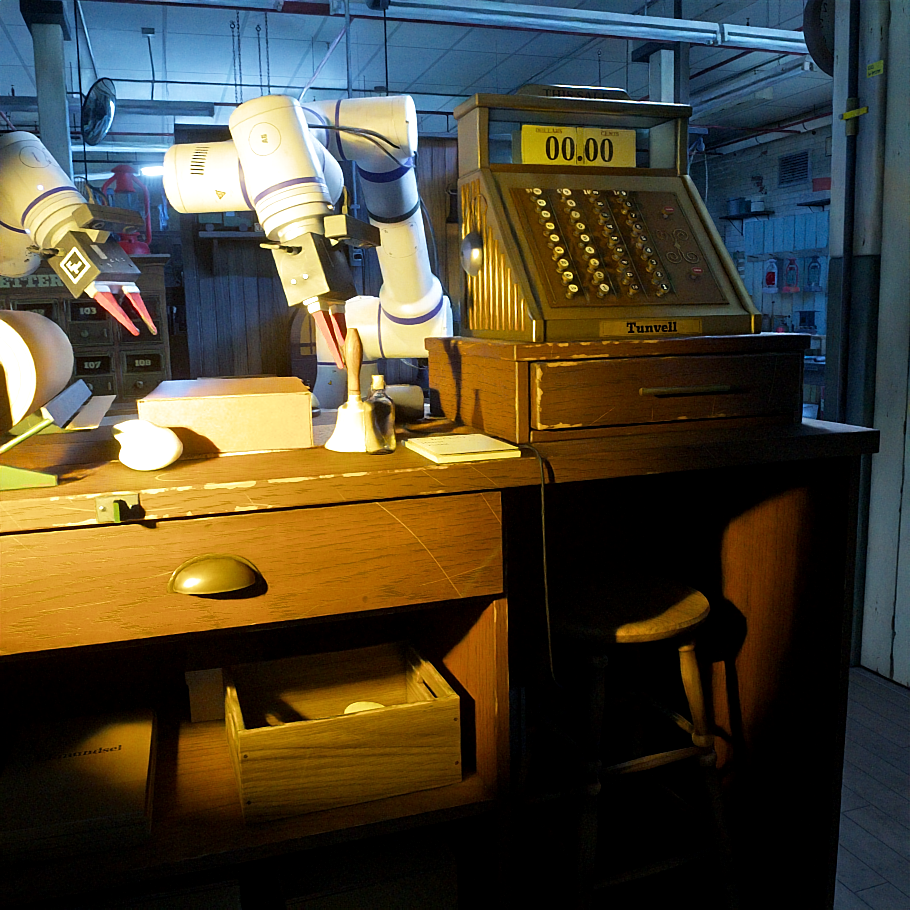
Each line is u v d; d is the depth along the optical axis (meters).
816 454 1.227
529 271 1.296
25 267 1.436
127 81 8.509
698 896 1.640
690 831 1.783
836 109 2.531
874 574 2.569
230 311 3.443
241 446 1.169
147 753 1.240
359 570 1.056
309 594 1.041
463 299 1.491
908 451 2.416
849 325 2.519
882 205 2.438
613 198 1.424
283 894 1.210
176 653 1.596
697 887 1.666
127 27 6.969
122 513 0.949
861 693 2.476
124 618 0.979
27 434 0.965
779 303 8.475
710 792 1.488
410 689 1.417
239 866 1.550
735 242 12.292
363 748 1.178
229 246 3.406
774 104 10.294
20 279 2.949
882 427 2.500
